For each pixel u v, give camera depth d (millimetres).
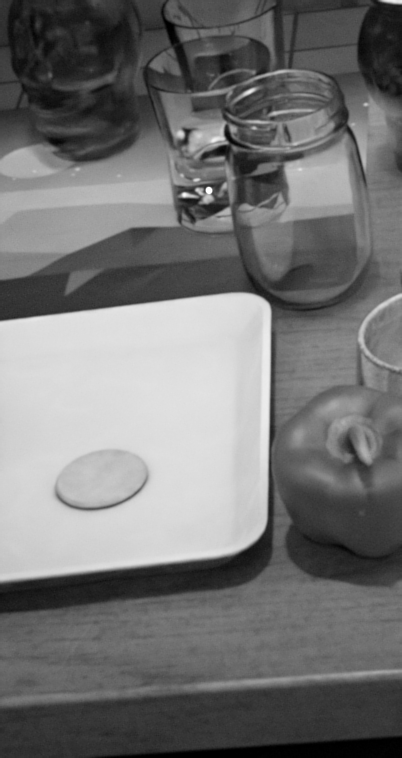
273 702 992
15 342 1253
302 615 1024
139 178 1434
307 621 1020
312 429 1041
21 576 1047
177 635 1025
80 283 1325
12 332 1254
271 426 1163
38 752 1016
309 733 1000
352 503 1010
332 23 3766
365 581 1039
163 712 999
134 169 1446
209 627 1027
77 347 1249
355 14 3784
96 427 1181
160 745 1010
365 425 1042
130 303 1296
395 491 1012
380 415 1041
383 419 1040
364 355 1093
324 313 1255
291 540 1075
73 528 1104
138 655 1017
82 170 1456
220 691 991
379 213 1347
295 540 1075
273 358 1221
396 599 1024
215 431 1160
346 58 3634
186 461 1140
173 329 1245
